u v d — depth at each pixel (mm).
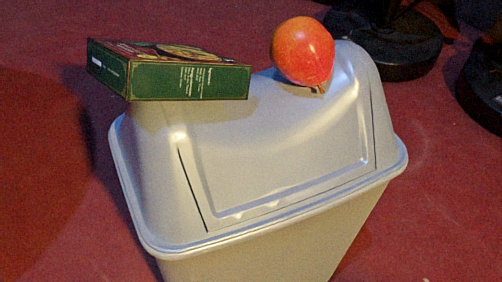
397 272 839
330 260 666
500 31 1426
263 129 459
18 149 1026
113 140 528
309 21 440
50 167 991
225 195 444
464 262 860
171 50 439
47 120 1099
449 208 953
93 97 1168
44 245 851
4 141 1042
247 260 513
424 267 849
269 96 481
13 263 822
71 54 1303
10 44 1328
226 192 444
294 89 487
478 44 1434
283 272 600
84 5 1511
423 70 1266
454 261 861
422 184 998
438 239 896
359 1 1461
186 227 431
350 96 483
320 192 480
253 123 458
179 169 418
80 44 1342
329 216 523
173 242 432
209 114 441
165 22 1452
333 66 492
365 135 495
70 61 1278
